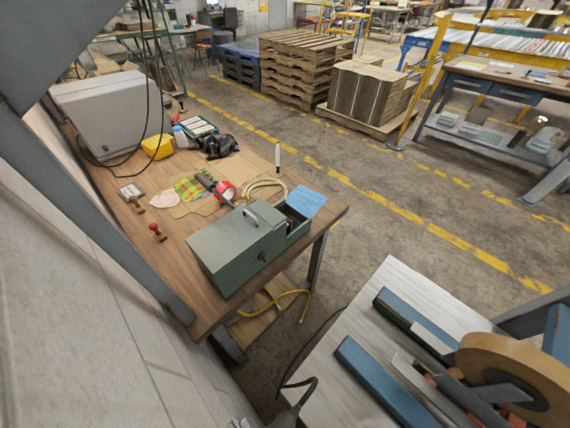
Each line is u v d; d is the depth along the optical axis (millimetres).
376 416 697
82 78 2078
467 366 547
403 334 856
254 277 735
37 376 135
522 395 458
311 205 962
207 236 627
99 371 193
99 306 278
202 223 891
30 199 300
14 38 191
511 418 576
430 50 2121
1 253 177
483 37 3680
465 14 5767
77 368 171
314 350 818
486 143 2594
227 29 6509
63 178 255
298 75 3410
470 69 2292
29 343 145
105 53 5420
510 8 6775
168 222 894
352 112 3144
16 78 203
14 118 206
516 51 3062
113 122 1101
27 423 112
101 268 383
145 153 1231
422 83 2380
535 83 2010
